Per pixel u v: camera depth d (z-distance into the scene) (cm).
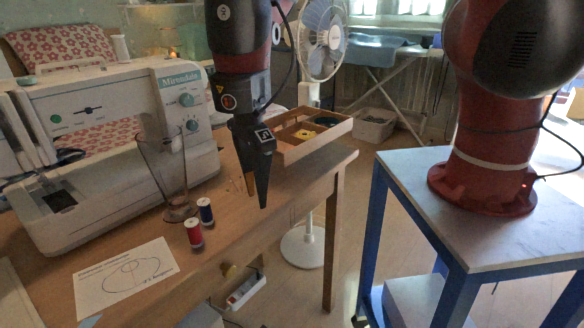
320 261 142.2
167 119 62.3
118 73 53.5
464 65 39.1
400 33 255.5
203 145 70.4
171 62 60.5
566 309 58.5
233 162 81.8
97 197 53.5
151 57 65.8
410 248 151.0
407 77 258.9
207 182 73.1
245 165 55.2
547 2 27.1
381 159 75.3
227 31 38.0
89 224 53.8
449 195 59.1
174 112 63.1
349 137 271.8
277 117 83.9
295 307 123.4
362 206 182.1
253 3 37.4
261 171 49.2
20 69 207.4
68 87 48.3
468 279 46.2
